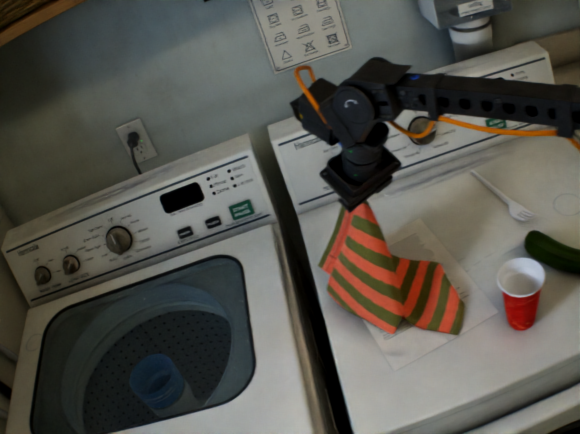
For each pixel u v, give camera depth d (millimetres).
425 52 1373
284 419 867
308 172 1247
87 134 1354
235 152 1231
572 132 532
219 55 1296
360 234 914
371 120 675
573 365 840
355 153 757
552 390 875
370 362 937
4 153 1335
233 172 1236
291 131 1225
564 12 1344
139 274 1248
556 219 1034
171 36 1246
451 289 971
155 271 1239
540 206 1073
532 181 1133
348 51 1343
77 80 1263
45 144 1346
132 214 1254
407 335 954
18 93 1247
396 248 1115
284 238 1288
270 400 903
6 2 884
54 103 1285
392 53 1362
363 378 917
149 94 1324
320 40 1309
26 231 1280
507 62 1190
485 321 922
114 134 1370
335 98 686
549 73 1198
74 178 1422
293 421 860
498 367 848
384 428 835
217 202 1257
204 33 1256
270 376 940
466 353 889
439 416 833
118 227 1258
